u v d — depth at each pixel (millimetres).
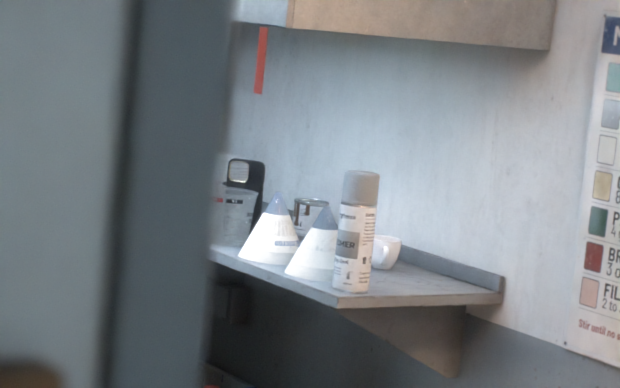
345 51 3373
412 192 3176
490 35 2768
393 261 3046
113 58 478
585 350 2757
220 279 3642
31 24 462
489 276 2955
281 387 3551
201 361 501
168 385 495
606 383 2726
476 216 3014
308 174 3478
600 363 2738
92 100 476
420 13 2678
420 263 3125
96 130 478
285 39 3563
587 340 2753
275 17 2561
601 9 2752
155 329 489
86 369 489
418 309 2963
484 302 2920
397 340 2947
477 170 3014
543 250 2860
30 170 468
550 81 2853
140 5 473
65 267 479
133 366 487
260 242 3009
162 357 492
